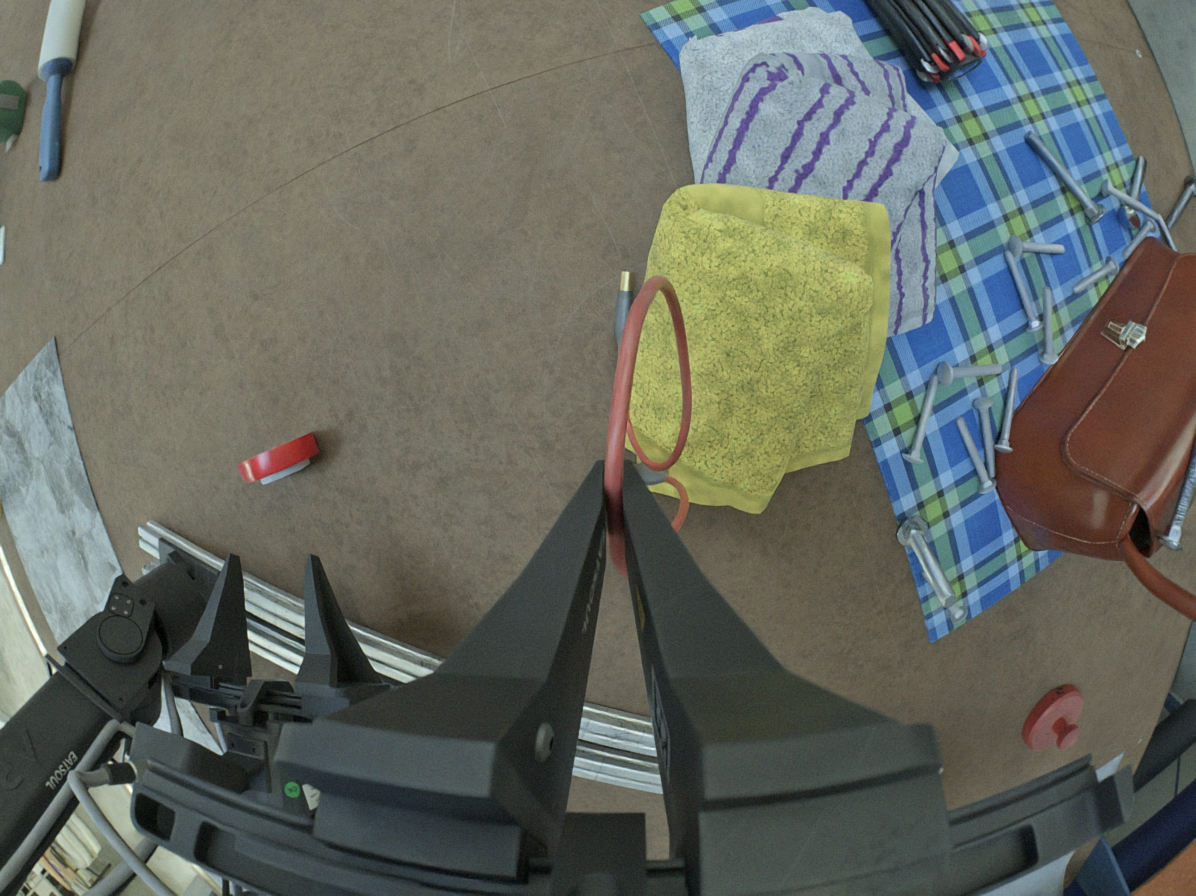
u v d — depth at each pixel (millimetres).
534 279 292
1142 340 208
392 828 56
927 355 280
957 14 186
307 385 316
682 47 230
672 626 78
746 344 240
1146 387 197
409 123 274
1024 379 276
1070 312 261
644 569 89
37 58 251
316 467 328
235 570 279
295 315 306
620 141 270
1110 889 316
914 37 207
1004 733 343
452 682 68
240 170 285
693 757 55
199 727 411
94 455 349
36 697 155
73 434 344
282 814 62
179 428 332
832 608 323
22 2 218
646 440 294
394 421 316
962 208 256
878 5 214
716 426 273
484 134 274
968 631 322
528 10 252
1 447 366
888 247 208
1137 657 319
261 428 325
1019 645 322
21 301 322
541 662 74
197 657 235
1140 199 229
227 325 311
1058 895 390
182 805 58
